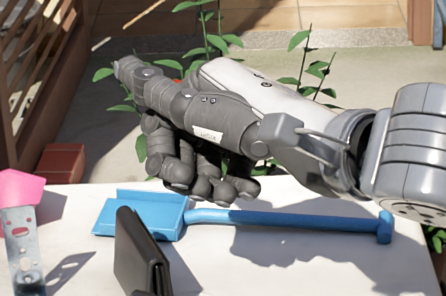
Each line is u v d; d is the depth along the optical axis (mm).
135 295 905
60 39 3376
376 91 3082
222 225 1130
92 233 1113
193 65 1189
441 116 717
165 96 862
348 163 775
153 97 872
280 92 827
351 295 1011
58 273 1063
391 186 715
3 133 2392
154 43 3462
